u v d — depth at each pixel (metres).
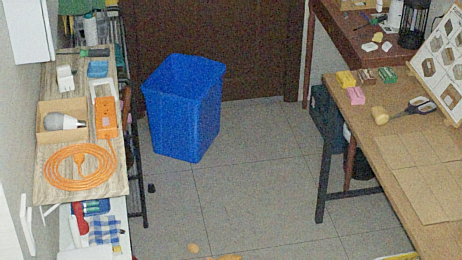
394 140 2.225
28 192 1.443
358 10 3.023
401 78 2.554
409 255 2.298
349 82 2.482
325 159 2.784
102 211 1.981
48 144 1.639
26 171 1.451
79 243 1.802
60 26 2.762
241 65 3.606
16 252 1.261
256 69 3.637
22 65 1.566
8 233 1.226
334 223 3.030
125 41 3.101
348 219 3.050
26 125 1.529
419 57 2.551
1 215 1.195
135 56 3.438
